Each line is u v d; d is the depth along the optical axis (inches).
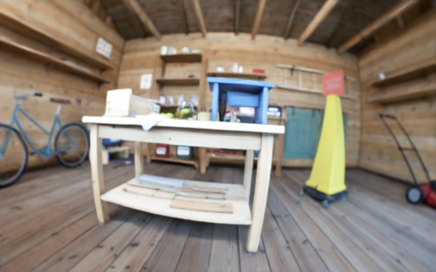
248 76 95.33
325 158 49.37
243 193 39.75
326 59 93.41
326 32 83.73
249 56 97.84
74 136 69.27
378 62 69.48
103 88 90.37
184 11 84.42
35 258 11.16
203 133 26.67
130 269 18.24
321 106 94.95
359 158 92.22
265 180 25.57
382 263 14.60
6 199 18.98
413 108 46.19
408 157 48.97
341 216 35.92
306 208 43.98
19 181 30.06
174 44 100.82
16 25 22.29
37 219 19.70
